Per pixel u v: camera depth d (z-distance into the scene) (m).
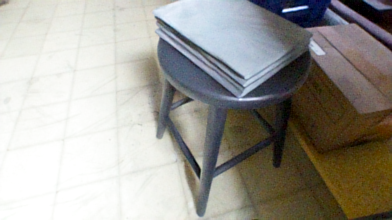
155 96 0.897
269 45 0.304
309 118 0.529
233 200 0.633
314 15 0.741
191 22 0.340
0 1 1.464
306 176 0.680
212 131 0.375
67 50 1.101
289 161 0.713
